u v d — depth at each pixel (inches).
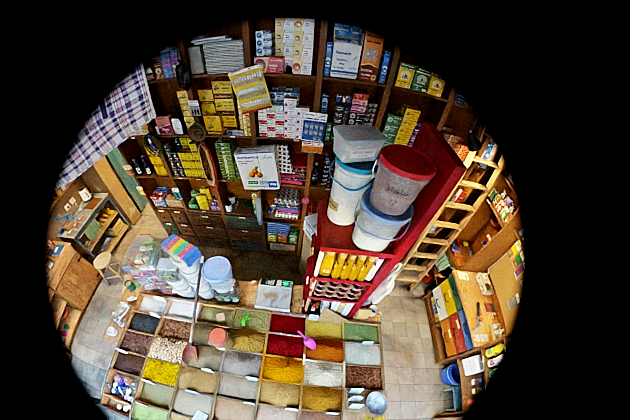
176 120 71.85
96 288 117.07
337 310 73.53
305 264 113.02
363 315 72.85
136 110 33.32
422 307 114.95
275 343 69.64
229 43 50.91
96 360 93.80
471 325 74.78
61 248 91.62
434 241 89.44
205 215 109.93
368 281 56.30
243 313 76.23
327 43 49.32
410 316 111.95
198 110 67.52
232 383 63.91
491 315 76.76
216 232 122.11
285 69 56.53
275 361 66.50
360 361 67.09
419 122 67.97
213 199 110.49
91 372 89.81
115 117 30.87
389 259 46.22
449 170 27.48
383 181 32.69
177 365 65.19
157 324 73.62
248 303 80.34
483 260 81.72
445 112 57.35
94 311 109.13
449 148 28.86
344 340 70.82
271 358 68.25
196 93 66.38
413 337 105.54
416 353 100.52
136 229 145.54
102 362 93.65
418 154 32.32
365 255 45.03
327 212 51.38
